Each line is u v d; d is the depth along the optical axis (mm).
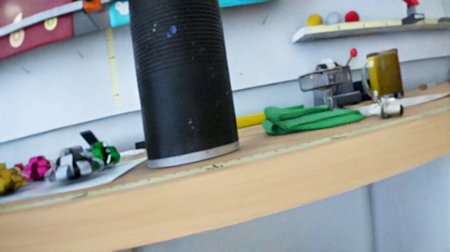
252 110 1028
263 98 1034
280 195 211
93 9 754
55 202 199
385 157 226
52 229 185
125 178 265
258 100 1031
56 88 899
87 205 189
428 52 1137
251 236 968
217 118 291
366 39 1080
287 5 1026
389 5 1101
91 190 230
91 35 918
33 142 904
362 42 1077
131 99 942
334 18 971
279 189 211
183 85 279
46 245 184
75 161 288
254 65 1008
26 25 721
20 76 875
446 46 1160
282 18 1023
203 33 287
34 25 744
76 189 250
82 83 915
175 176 218
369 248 1045
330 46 1054
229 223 205
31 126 884
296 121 365
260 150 270
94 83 921
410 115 281
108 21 872
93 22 862
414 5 931
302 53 1036
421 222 776
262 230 974
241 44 1000
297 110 451
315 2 1044
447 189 662
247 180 207
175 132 280
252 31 1006
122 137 957
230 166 215
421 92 743
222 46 309
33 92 885
